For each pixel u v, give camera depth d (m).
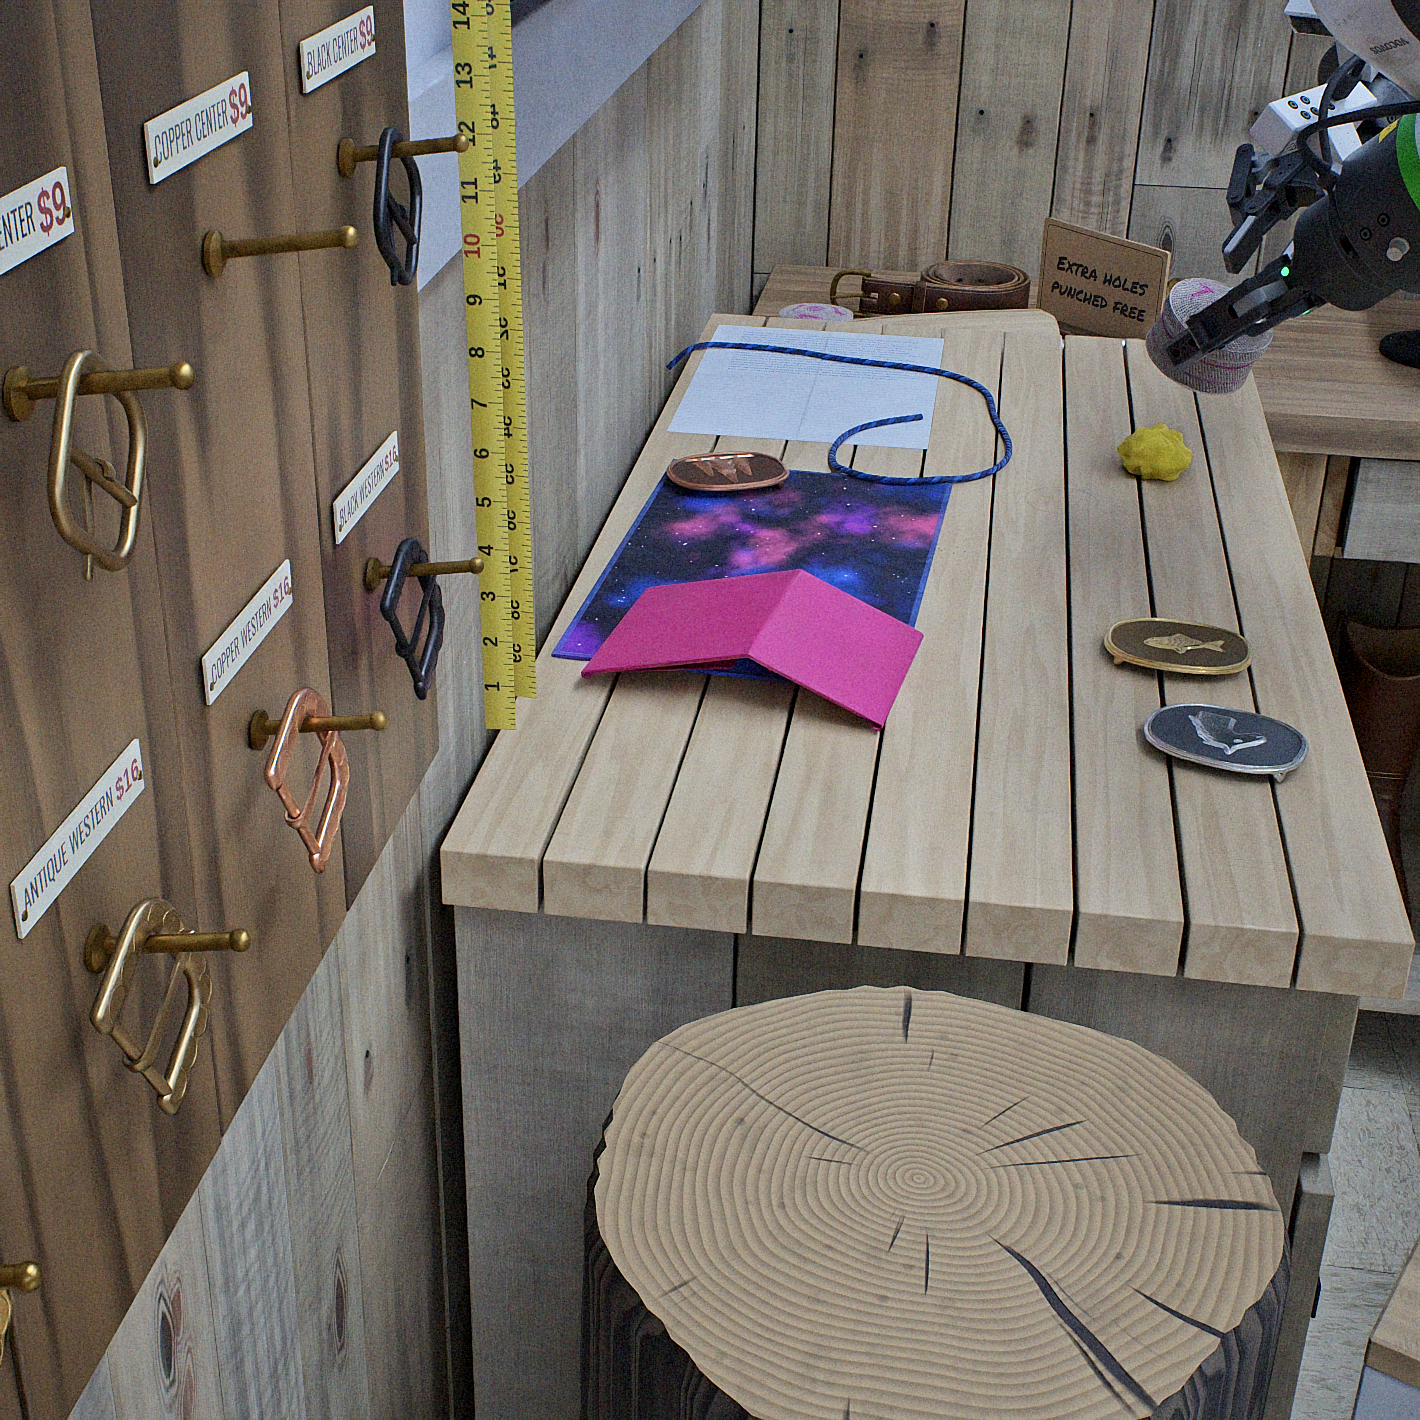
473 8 0.900
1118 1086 0.937
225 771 0.706
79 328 0.563
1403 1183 2.217
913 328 1.909
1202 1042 1.074
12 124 0.517
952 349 1.854
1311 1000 1.052
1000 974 1.073
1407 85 1.127
